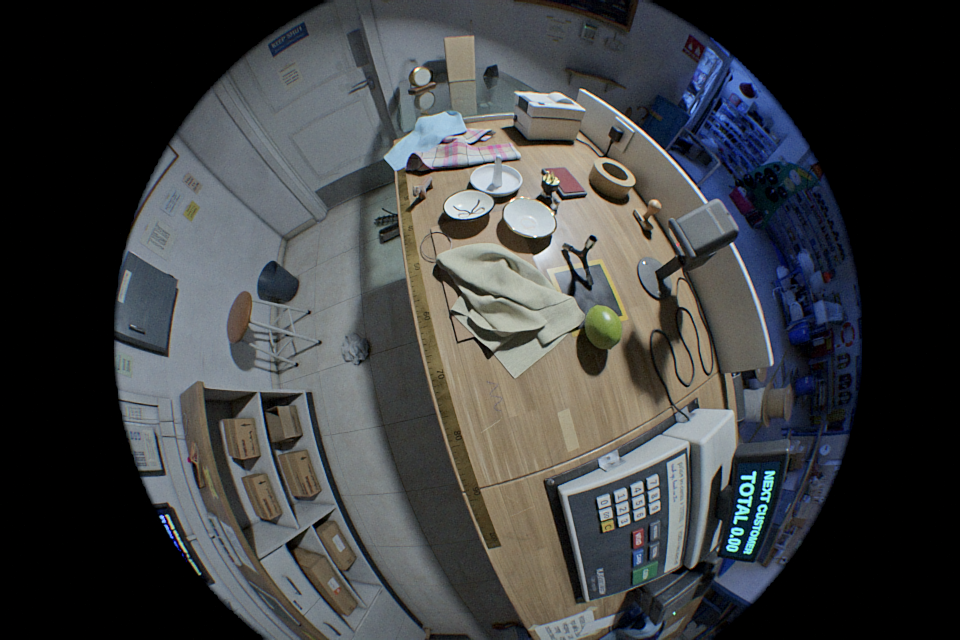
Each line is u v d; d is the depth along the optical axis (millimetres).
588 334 316
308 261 1421
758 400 814
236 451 509
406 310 1321
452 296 355
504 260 347
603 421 316
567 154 454
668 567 171
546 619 208
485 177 416
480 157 422
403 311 1320
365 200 1545
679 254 296
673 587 129
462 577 932
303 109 550
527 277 351
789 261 1552
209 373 572
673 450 232
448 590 892
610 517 232
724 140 1729
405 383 1228
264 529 448
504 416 320
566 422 317
